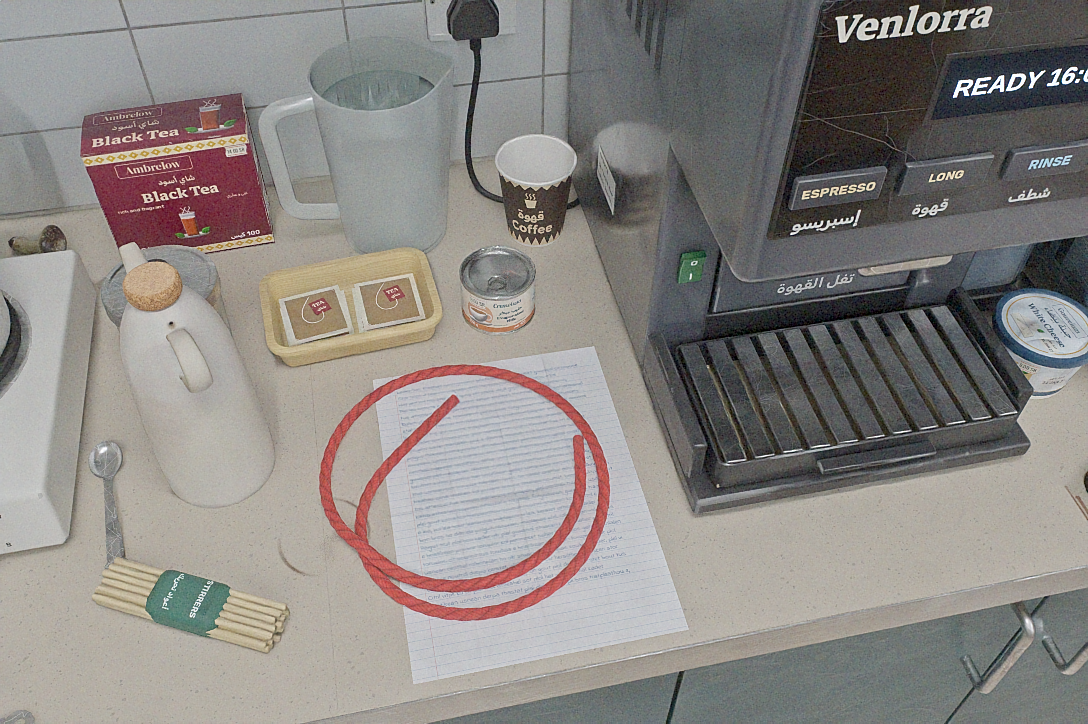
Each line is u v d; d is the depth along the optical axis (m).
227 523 0.820
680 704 0.924
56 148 1.021
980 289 0.966
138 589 0.749
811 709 1.011
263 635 0.730
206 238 1.018
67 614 0.764
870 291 0.900
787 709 0.995
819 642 0.802
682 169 0.709
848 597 0.783
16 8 0.910
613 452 0.873
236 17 0.960
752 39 0.552
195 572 0.790
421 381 0.923
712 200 0.655
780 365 0.854
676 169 0.739
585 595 0.781
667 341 0.881
